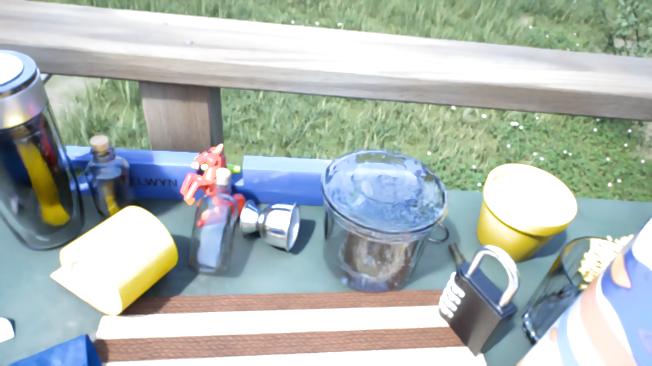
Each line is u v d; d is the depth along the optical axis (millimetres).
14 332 379
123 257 366
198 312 405
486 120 3023
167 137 500
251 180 492
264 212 455
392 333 411
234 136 2561
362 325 414
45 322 388
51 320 390
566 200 474
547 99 469
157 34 449
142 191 496
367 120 2794
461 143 2764
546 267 494
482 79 455
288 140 2610
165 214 490
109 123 2572
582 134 2988
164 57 426
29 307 397
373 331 410
